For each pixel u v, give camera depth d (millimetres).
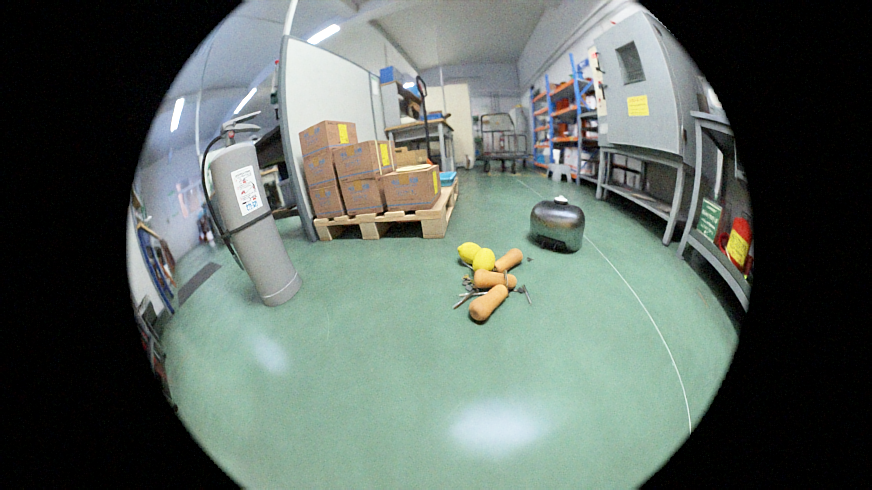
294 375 305
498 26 2220
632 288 418
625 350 262
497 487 110
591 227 849
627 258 559
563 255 659
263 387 244
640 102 434
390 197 850
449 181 1285
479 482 126
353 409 258
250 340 367
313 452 148
